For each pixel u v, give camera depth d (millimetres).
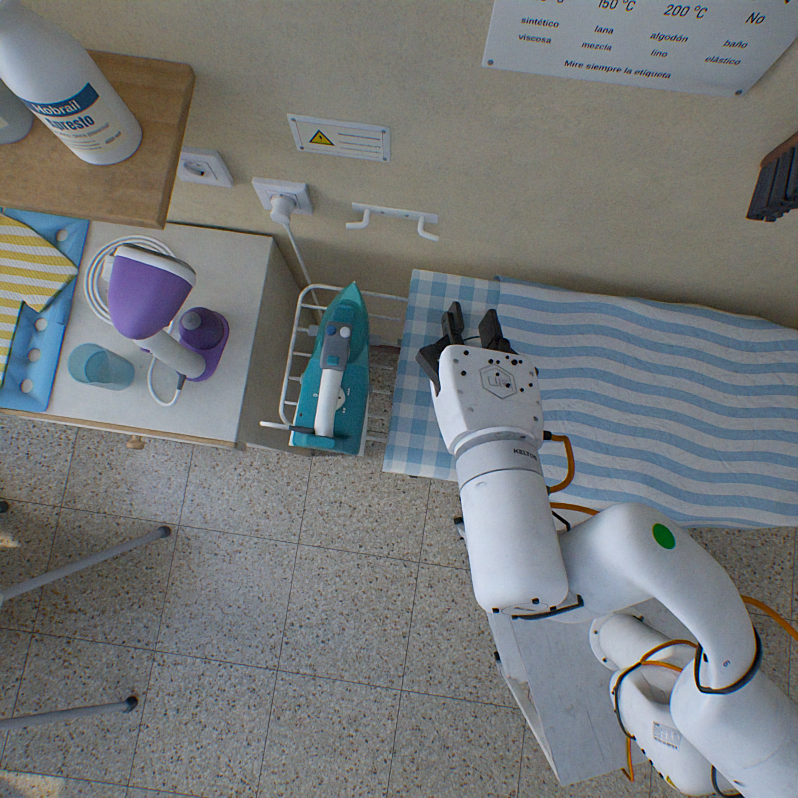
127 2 545
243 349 1004
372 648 1754
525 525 431
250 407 1051
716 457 945
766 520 931
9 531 1804
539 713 1067
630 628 990
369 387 967
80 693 1742
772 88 533
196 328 933
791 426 951
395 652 1752
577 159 682
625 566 407
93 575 1786
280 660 1751
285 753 1717
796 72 512
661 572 401
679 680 486
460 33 519
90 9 562
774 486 938
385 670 1745
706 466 943
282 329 1208
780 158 595
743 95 542
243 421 1019
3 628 1768
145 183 597
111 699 1739
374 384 1857
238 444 1081
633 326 974
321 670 1746
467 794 1700
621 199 755
